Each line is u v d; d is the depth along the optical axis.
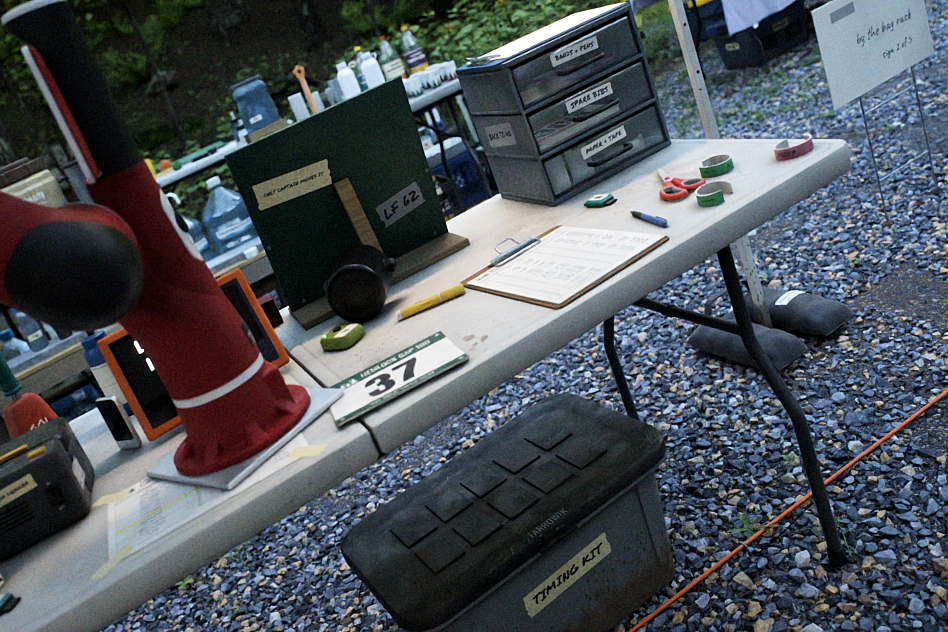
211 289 1.226
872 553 1.688
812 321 2.412
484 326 1.335
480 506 1.741
